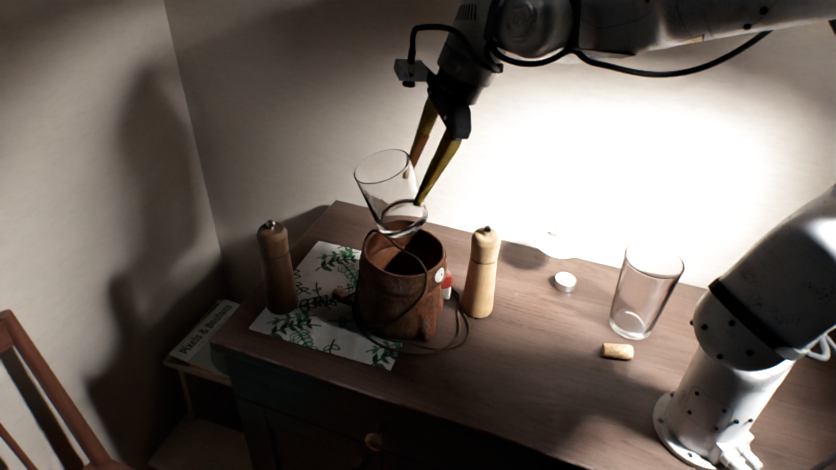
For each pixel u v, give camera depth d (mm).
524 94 944
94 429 1182
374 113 1070
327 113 1108
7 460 993
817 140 826
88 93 980
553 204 1043
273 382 883
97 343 1134
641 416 775
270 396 911
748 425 677
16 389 977
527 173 1026
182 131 1233
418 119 1043
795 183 870
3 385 951
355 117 1090
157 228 1227
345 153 1148
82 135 988
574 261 1062
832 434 764
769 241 489
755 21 455
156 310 1286
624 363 855
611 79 880
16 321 883
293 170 1225
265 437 998
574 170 990
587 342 888
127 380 1246
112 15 991
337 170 1181
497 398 790
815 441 753
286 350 848
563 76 904
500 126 992
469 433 755
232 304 1446
